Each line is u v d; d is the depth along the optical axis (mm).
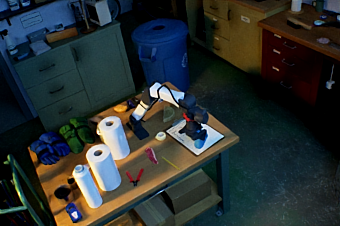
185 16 4308
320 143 2715
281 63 2828
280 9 2952
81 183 1500
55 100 3215
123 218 2057
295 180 2468
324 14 2718
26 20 3083
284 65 2806
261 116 3096
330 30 2483
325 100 2797
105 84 3442
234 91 3467
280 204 2327
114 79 3470
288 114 3060
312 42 2376
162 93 1634
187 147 1861
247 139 2890
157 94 1659
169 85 2383
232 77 3676
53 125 3344
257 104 3243
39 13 3116
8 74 3250
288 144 2766
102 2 3019
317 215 2206
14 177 1557
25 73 2916
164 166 1780
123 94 3660
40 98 3118
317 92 2603
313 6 2805
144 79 3920
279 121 3005
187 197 2138
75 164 1895
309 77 2607
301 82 2714
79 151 1958
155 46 3070
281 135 2862
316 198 2313
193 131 1649
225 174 2068
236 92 3448
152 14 5273
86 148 1989
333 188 2352
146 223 2016
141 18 5437
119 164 1843
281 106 3164
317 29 2523
